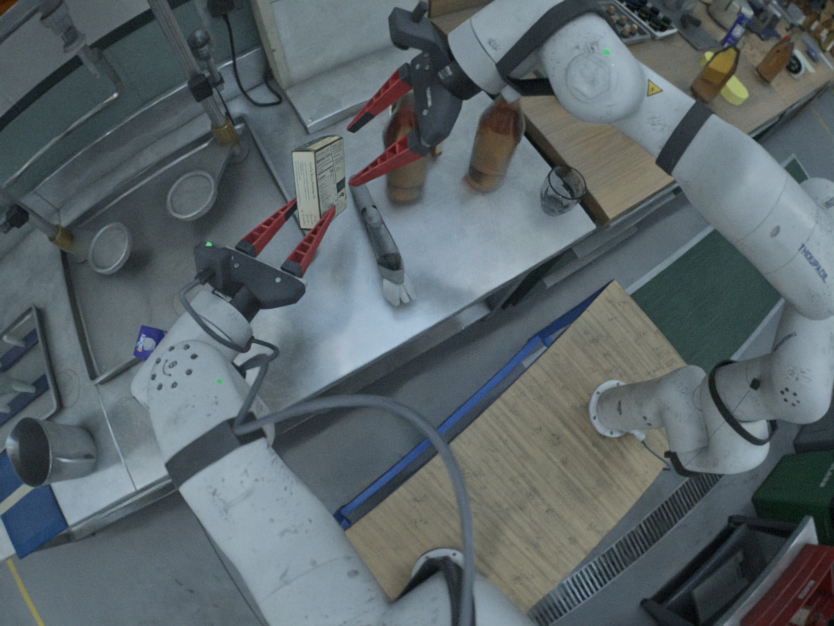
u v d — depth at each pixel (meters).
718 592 1.137
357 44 0.782
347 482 1.419
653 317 1.595
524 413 0.833
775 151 1.920
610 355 0.867
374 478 1.425
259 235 0.483
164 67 0.680
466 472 0.800
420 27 0.305
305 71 0.781
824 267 0.214
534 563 0.747
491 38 0.301
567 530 0.765
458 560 0.741
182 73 0.722
